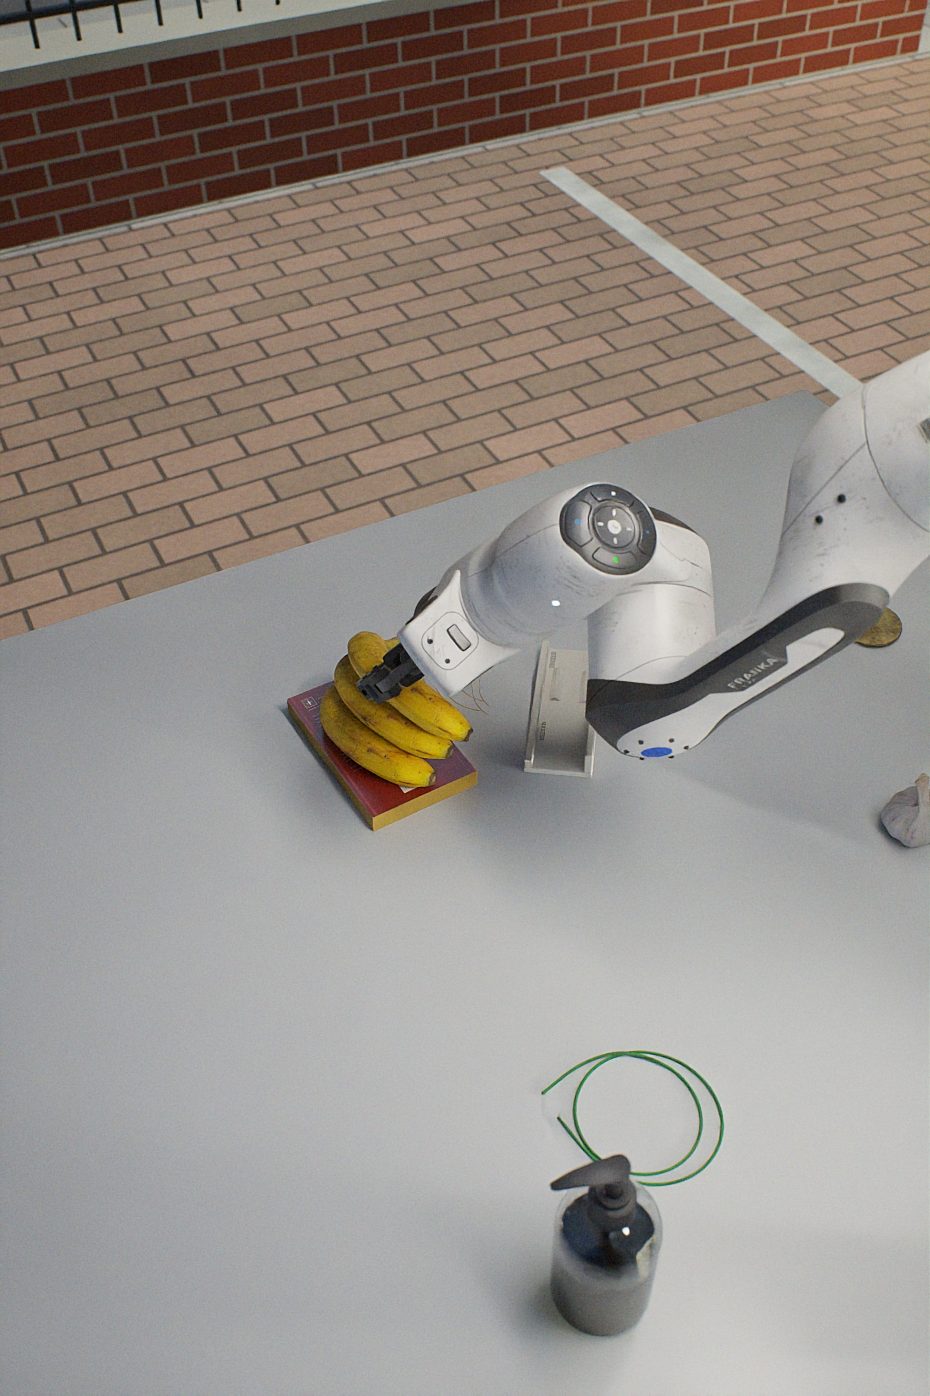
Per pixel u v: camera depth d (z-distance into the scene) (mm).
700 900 1150
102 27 3819
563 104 4444
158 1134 1003
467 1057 1046
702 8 4449
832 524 821
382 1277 923
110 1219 956
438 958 1113
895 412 776
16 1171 983
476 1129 1002
